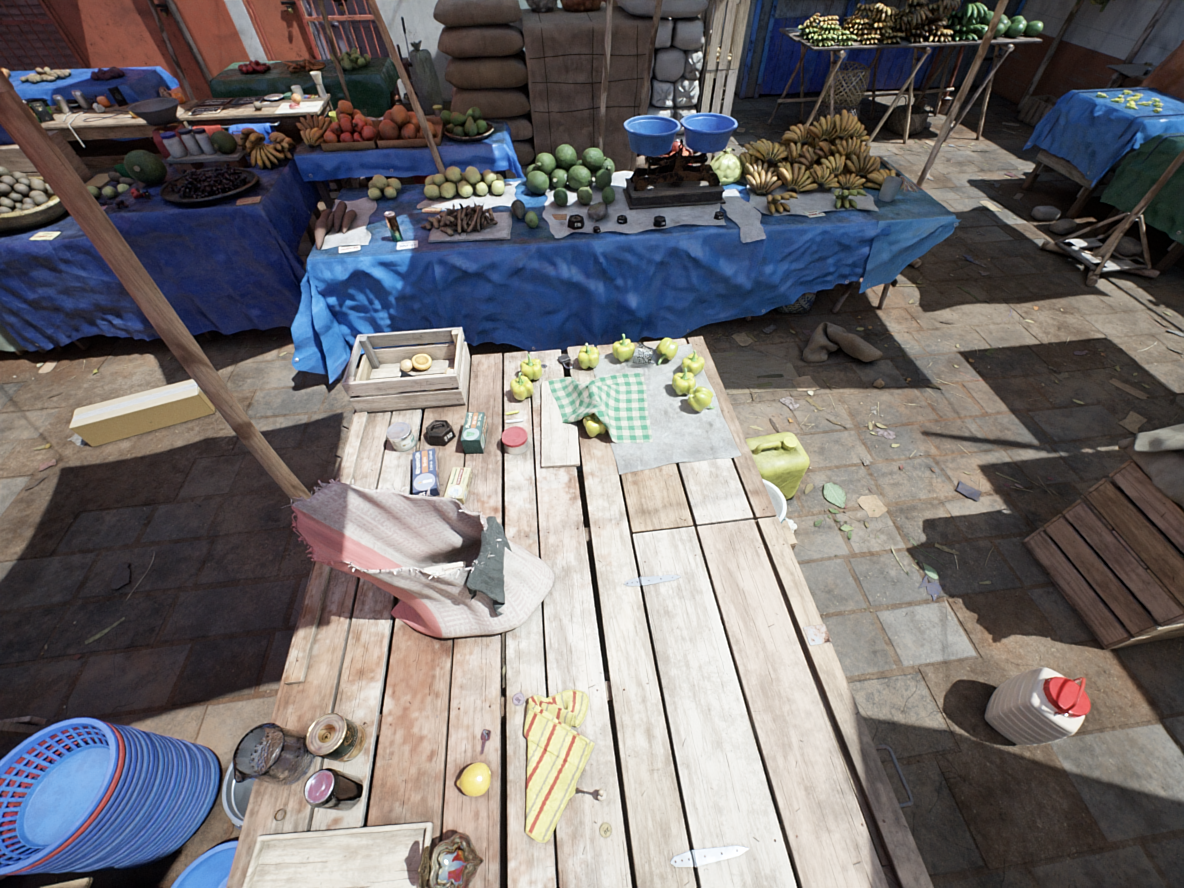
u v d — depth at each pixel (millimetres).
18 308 2882
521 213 2852
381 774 1114
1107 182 4843
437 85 6073
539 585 1330
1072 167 4347
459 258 2680
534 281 2826
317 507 1063
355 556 1133
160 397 2733
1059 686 1630
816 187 3063
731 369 3122
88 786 1352
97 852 1301
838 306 3464
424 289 2769
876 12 4758
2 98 690
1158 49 5009
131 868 1467
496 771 1118
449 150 3142
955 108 3238
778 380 3056
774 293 3097
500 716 1203
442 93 6528
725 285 3011
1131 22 5207
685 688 1230
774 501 2151
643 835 1045
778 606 1365
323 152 3074
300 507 1041
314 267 2619
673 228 2809
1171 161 3613
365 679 1244
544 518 1547
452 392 1805
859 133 3159
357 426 1771
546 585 1363
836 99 5258
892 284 3362
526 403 1875
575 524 1533
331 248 2669
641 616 1347
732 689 1228
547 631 1321
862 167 3105
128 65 5940
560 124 4318
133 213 2631
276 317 3144
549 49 3905
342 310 2811
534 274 2775
